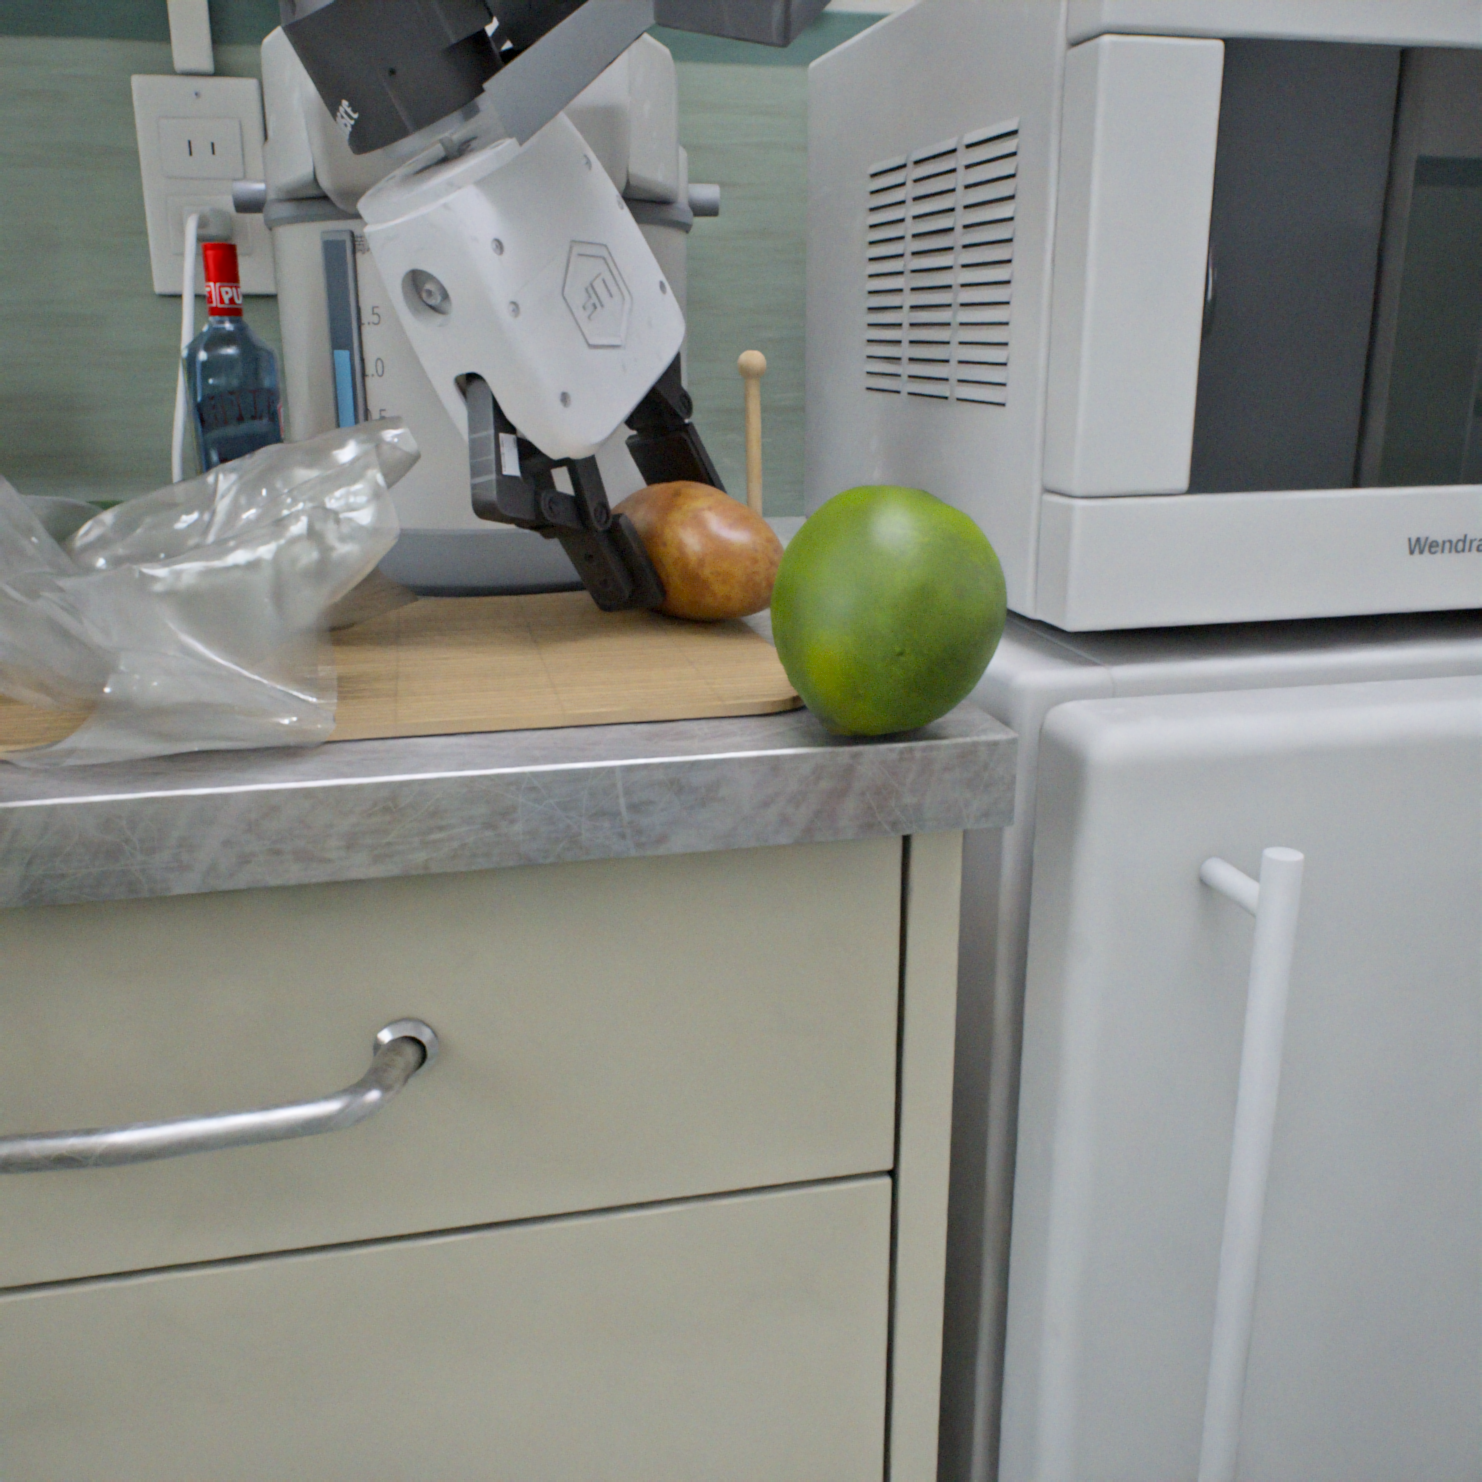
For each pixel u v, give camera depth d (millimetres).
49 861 382
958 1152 600
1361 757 474
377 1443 500
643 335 529
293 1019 451
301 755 417
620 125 551
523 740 431
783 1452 540
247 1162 461
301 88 532
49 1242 453
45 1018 434
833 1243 519
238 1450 488
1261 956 438
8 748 410
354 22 439
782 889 476
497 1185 483
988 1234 576
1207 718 469
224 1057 450
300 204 631
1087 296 480
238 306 610
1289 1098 506
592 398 502
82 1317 463
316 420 664
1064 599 511
